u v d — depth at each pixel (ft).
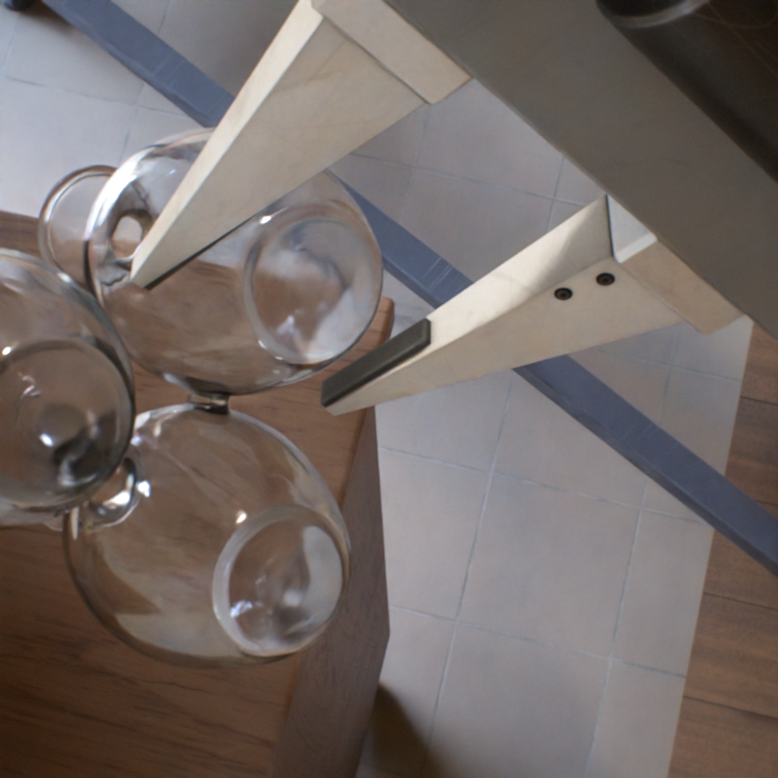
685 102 0.917
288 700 2.169
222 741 2.152
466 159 5.777
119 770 2.142
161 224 1.105
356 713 4.154
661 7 0.816
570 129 0.933
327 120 1.001
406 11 0.873
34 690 2.172
